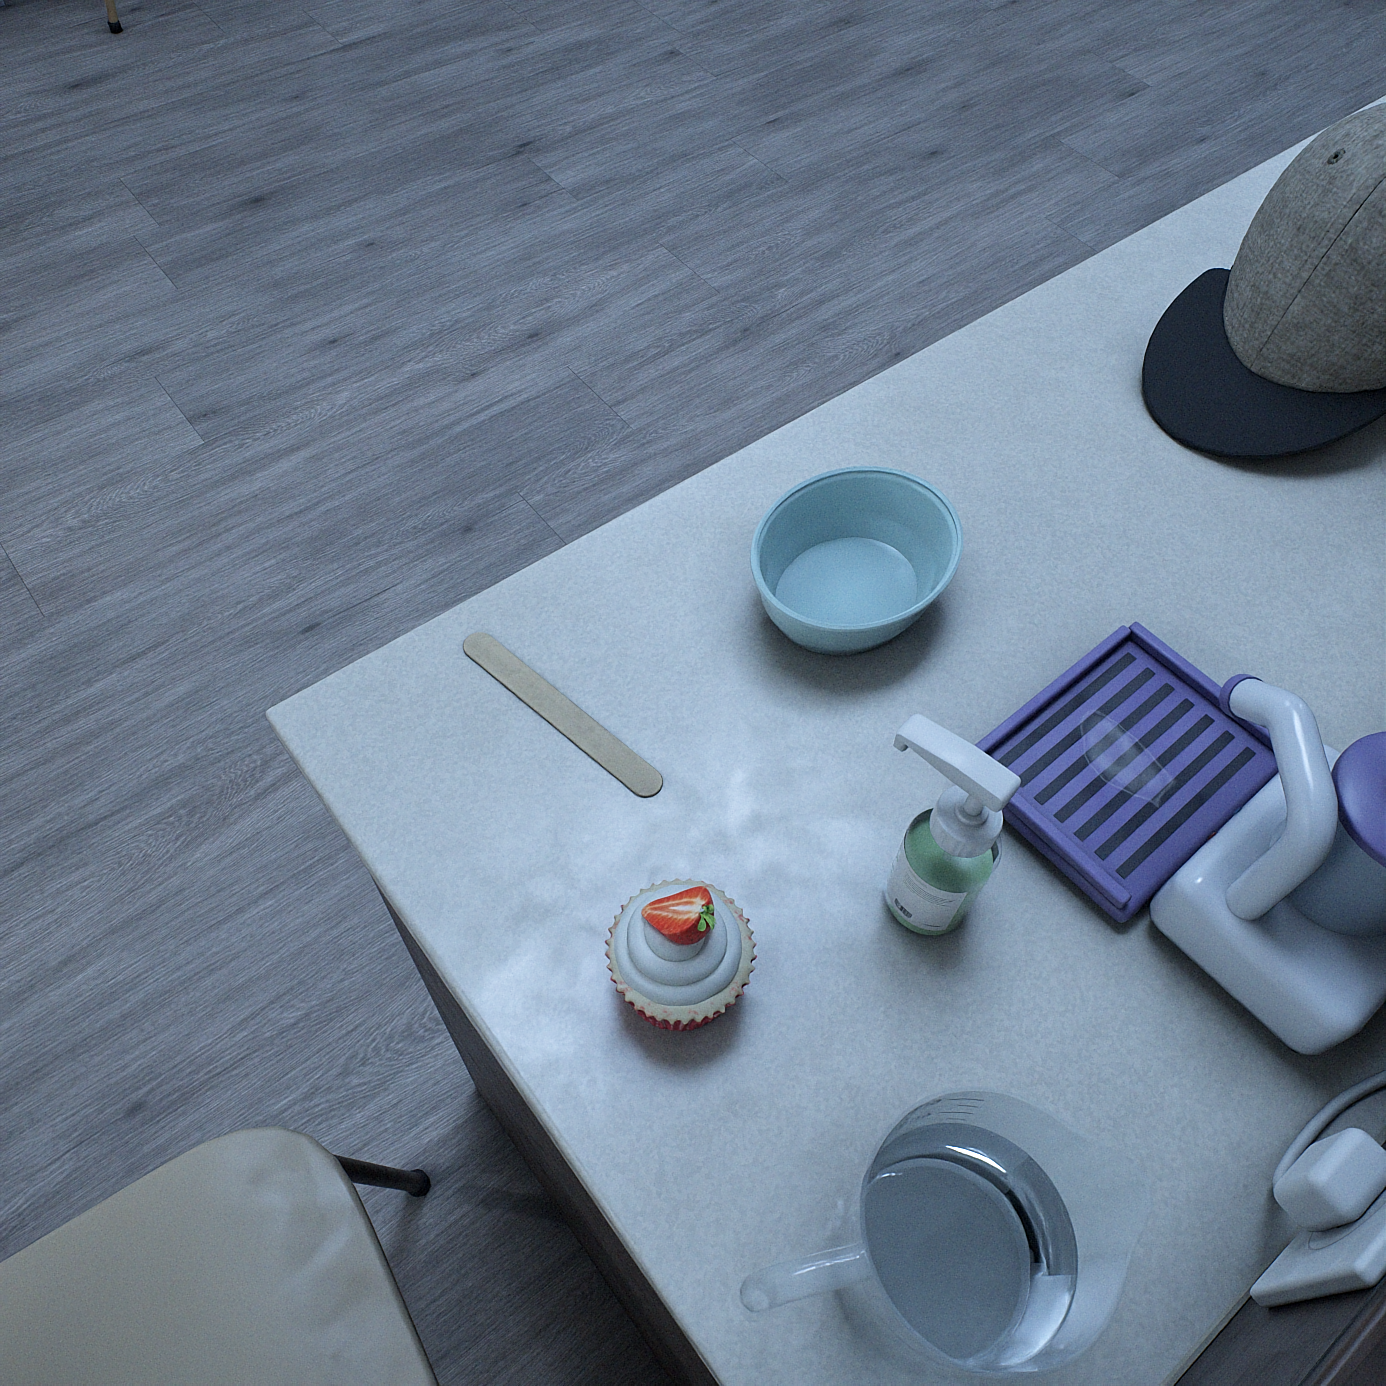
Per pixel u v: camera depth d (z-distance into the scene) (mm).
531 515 1715
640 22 2535
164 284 1978
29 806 1417
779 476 733
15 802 1419
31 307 1931
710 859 582
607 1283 1129
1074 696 627
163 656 1548
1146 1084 527
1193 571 702
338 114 2288
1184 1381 453
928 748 475
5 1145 1199
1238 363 767
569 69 2415
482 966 546
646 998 499
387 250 2053
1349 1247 402
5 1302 722
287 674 1540
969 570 695
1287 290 723
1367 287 689
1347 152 687
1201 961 542
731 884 574
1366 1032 545
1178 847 578
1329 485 748
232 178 2156
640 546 696
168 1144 1205
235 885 1369
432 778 601
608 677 641
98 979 1300
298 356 1890
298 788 1445
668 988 495
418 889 566
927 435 759
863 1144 508
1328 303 706
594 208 2147
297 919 1349
